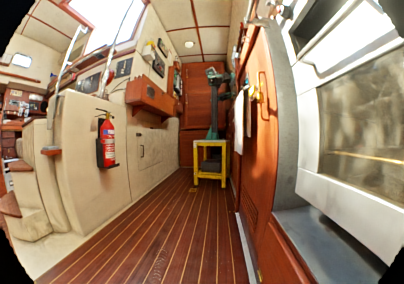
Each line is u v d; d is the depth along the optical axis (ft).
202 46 5.906
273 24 0.939
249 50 1.518
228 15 3.643
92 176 1.781
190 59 7.208
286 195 1.006
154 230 1.999
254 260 1.188
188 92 7.351
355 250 0.247
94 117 1.852
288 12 0.547
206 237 1.911
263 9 1.743
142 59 3.242
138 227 2.004
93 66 2.894
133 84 2.690
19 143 1.355
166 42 4.803
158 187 4.226
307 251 0.464
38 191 0.867
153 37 3.598
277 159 1.008
